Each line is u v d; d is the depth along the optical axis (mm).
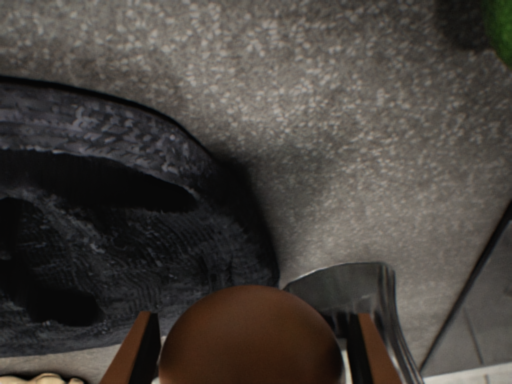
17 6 143
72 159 185
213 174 197
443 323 432
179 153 181
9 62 159
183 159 182
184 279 257
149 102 180
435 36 170
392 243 294
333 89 185
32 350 333
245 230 227
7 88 155
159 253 223
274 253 266
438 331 449
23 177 176
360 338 142
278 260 296
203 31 157
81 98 163
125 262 219
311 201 246
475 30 169
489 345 485
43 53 157
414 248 303
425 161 229
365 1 155
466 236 298
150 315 159
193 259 240
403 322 417
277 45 165
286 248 284
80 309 288
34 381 415
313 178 230
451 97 196
